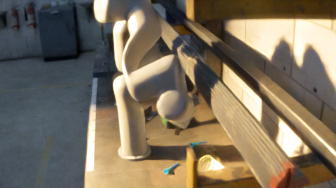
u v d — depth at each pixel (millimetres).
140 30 850
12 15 5448
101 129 1494
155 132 1460
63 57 5633
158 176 1166
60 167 2729
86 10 5771
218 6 415
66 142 3115
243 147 575
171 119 771
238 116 622
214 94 743
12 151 2947
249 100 1446
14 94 4269
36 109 3814
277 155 480
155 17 884
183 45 1085
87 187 1109
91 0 5475
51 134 3259
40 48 5882
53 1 5435
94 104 1743
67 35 5439
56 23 5331
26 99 4100
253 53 1354
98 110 1678
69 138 3185
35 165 2746
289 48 1052
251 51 1372
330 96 843
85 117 3602
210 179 529
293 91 1053
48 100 4053
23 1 5508
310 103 951
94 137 1426
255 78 834
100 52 2673
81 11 5774
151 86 786
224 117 671
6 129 3352
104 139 1412
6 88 4490
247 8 422
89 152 1315
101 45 2881
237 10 421
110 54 2433
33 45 5837
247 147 556
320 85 889
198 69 884
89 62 5453
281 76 1130
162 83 783
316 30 879
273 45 1166
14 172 2634
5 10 5498
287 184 458
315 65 907
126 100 1176
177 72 777
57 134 3259
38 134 3258
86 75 4864
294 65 1031
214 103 734
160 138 1411
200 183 521
